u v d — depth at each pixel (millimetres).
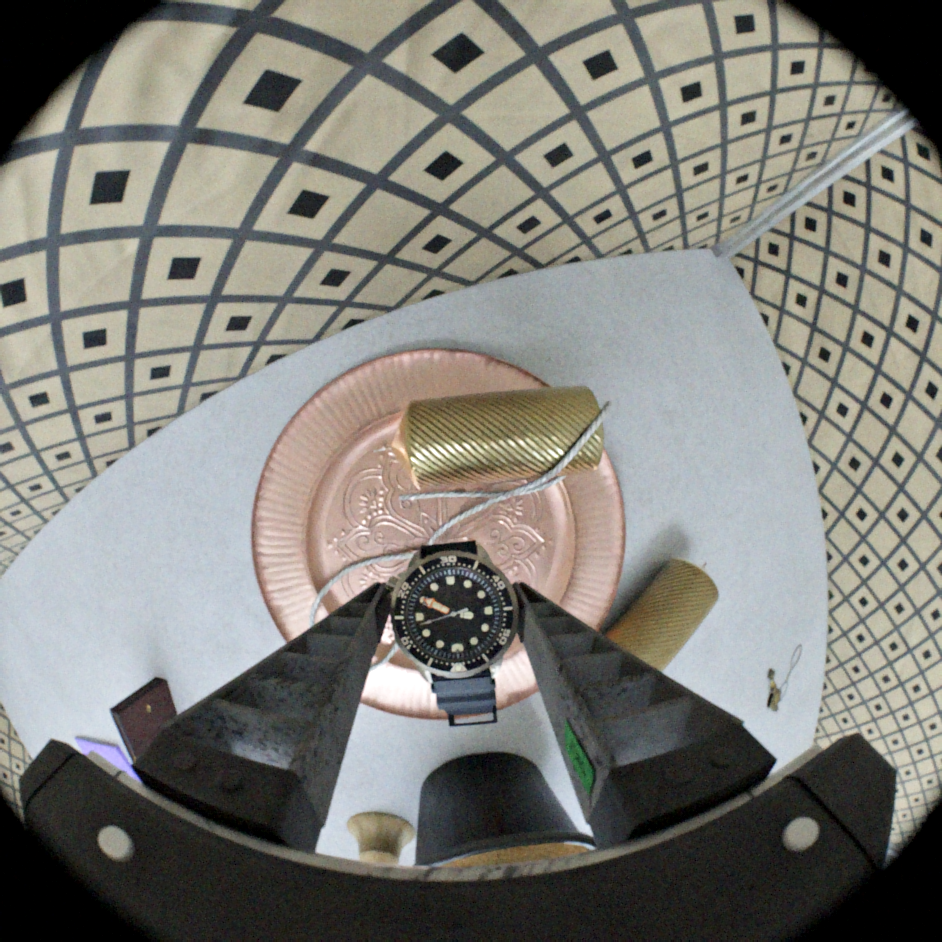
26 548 209
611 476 306
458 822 191
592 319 326
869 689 251
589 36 63
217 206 105
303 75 61
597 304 328
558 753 300
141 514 256
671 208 248
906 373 170
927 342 123
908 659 176
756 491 347
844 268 201
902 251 104
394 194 159
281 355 280
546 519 309
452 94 98
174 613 256
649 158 170
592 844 159
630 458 323
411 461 233
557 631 100
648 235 300
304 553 272
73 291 78
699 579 263
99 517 245
